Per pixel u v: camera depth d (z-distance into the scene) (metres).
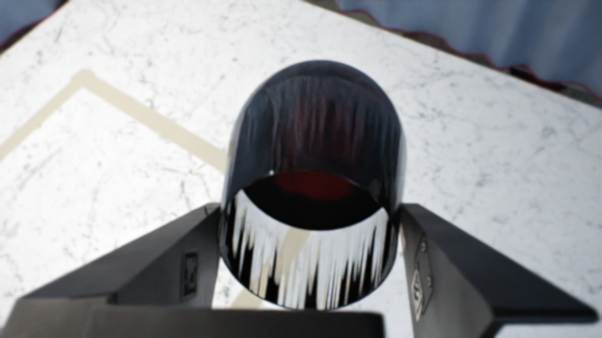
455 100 0.666
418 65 0.711
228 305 0.542
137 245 0.118
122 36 0.833
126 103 0.740
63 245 0.612
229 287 0.554
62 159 0.693
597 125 0.616
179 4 0.863
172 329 0.074
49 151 0.704
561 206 0.560
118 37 0.832
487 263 0.101
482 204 0.574
